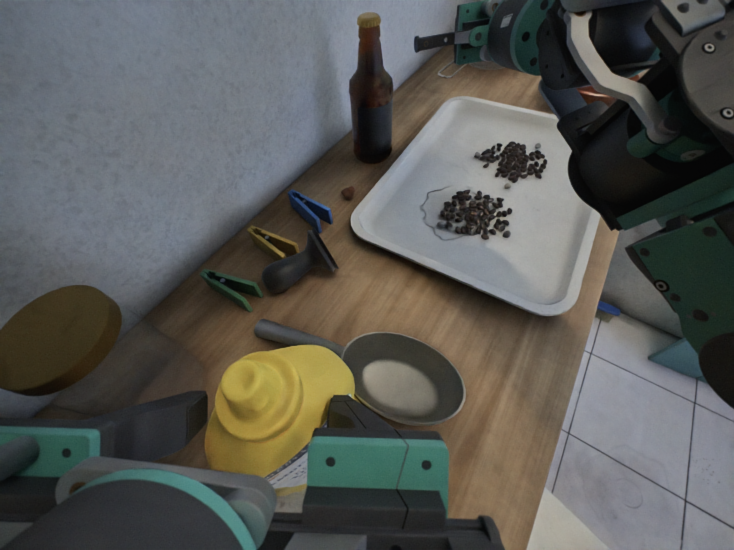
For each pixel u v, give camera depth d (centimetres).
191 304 38.5
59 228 27.6
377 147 47.9
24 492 9.1
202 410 16.7
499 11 26.3
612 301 123.7
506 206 43.8
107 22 24.5
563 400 29.7
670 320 115.3
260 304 37.8
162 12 27.1
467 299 36.4
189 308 38.2
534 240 40.2
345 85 51.4
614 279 116.4
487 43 28.2
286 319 36.5
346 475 9.6
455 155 50.8
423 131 51.9
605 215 22.4
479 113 56.5
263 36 35.8
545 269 37.6
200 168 36.3
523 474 26.7
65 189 26.8
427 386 30.9
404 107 60.5
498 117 55.3
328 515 8.8
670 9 15.5
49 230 27.0
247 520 7.5
